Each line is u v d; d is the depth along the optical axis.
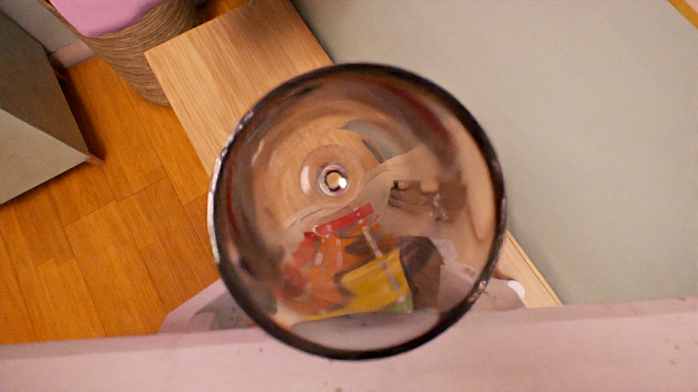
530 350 0.071
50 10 0.917
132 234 1.227
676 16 0.233
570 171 0.388
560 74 0.335
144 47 1.048
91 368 0.075
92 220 1.242
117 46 1.020
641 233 0.348
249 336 0.080
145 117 1.344
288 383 0.068
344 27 0.748
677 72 0.249
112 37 0.985
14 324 1.154
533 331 0.075
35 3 1.175
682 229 0.307
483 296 0.096
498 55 0.394
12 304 1.170
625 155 0.319
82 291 1.178
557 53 0.326
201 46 0.903
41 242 1.224
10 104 0.904
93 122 1.342
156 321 1.150
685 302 0.080
